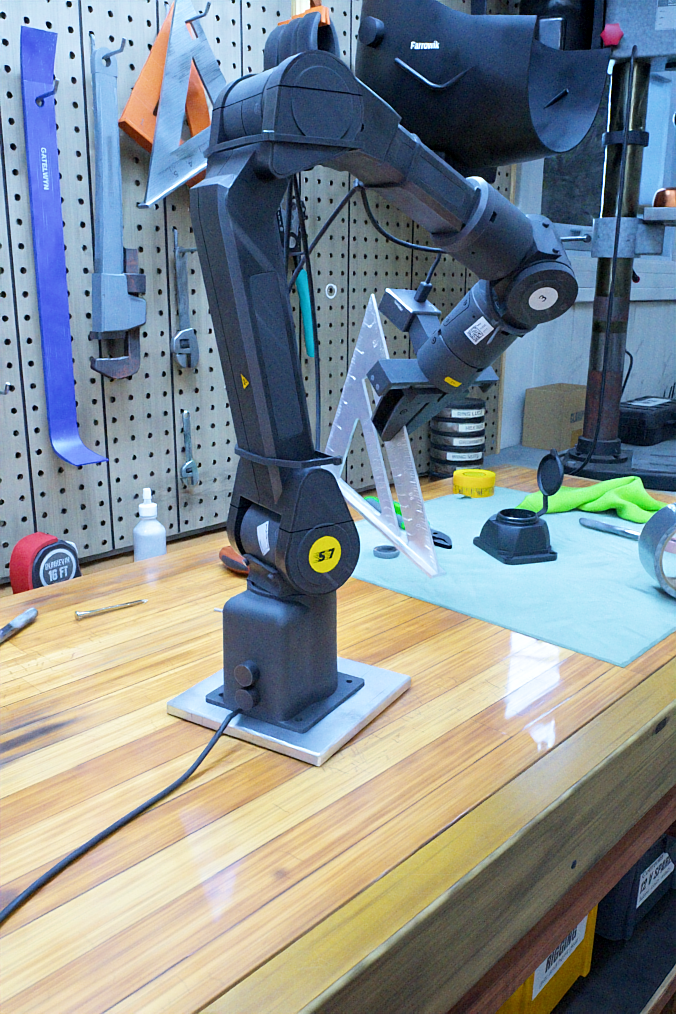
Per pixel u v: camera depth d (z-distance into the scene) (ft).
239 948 1.351
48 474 3.240
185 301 3.481
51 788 1.770
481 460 4.815
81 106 3.045
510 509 3.346
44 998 1.249
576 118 3.672
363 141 1.789
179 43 3.118
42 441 3.195
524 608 2.758
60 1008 1.232
